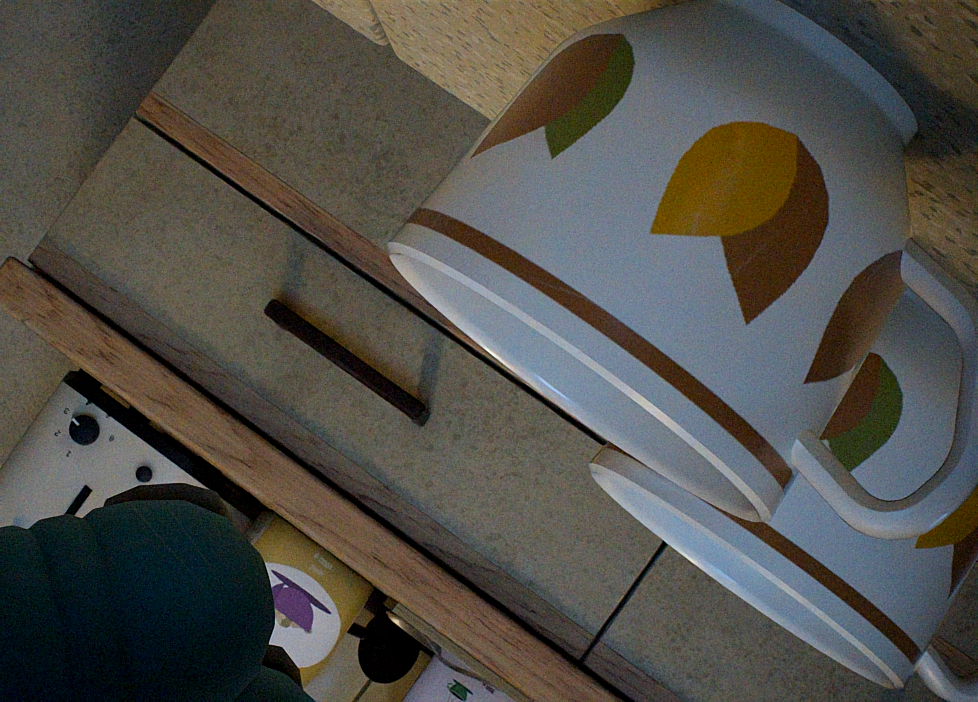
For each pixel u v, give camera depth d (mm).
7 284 2030
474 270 421
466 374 1970
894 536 424
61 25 2720
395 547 1932
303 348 1998
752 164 416
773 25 434
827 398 433
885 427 524
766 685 1884
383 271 1998
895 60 422
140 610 150
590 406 487
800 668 1882
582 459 1941
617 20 442
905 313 537
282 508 1954
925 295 433
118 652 150
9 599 149
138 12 2706
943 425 526
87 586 150
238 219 2028
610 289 413
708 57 425
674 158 417
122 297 2033
